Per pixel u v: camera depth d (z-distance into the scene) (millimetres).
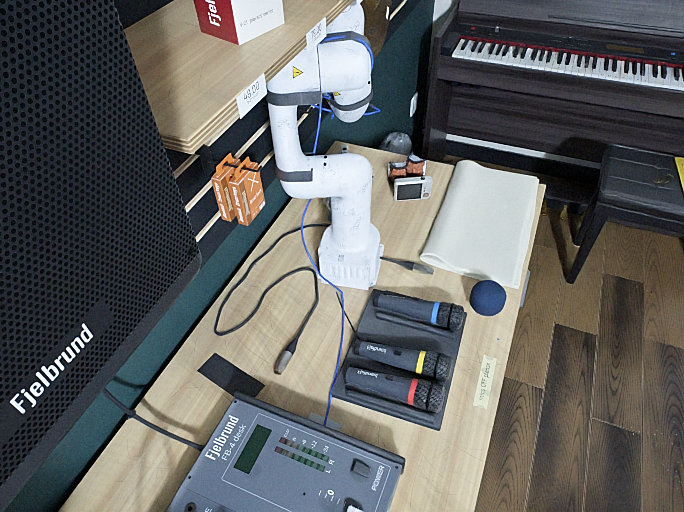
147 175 311
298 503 717
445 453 811
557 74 1816
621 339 1880
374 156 1391
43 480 766
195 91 529
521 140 2457
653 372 1780
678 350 1839
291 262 1119
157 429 826
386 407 849
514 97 2322
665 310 1966
